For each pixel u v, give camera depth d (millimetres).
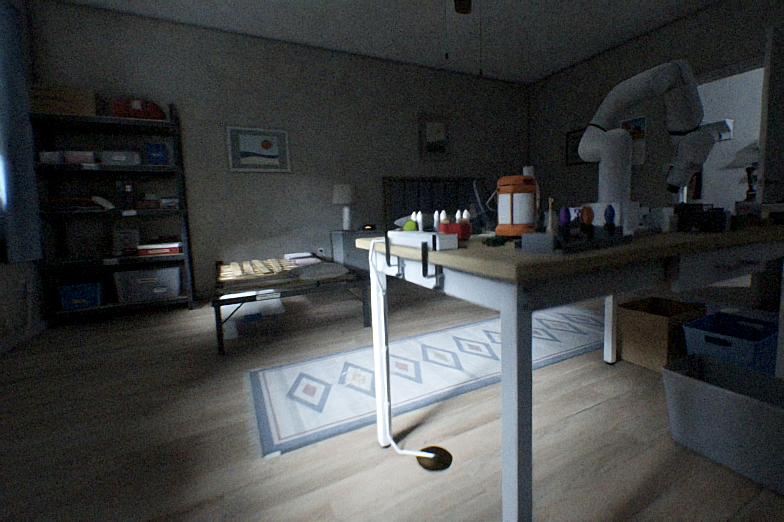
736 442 1057
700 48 3564
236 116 3711
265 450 1246
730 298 2961
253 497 1046
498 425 1347
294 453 1232
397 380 1726
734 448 1065
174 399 1633
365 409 1484
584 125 4752
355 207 4382
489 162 5296
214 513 993
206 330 2626
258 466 1174
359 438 1300
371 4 3247
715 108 4841
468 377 1729
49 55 3027
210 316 3000
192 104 3525
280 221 3988
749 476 1044
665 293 3201
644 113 4076
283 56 3879
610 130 1007
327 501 1020
